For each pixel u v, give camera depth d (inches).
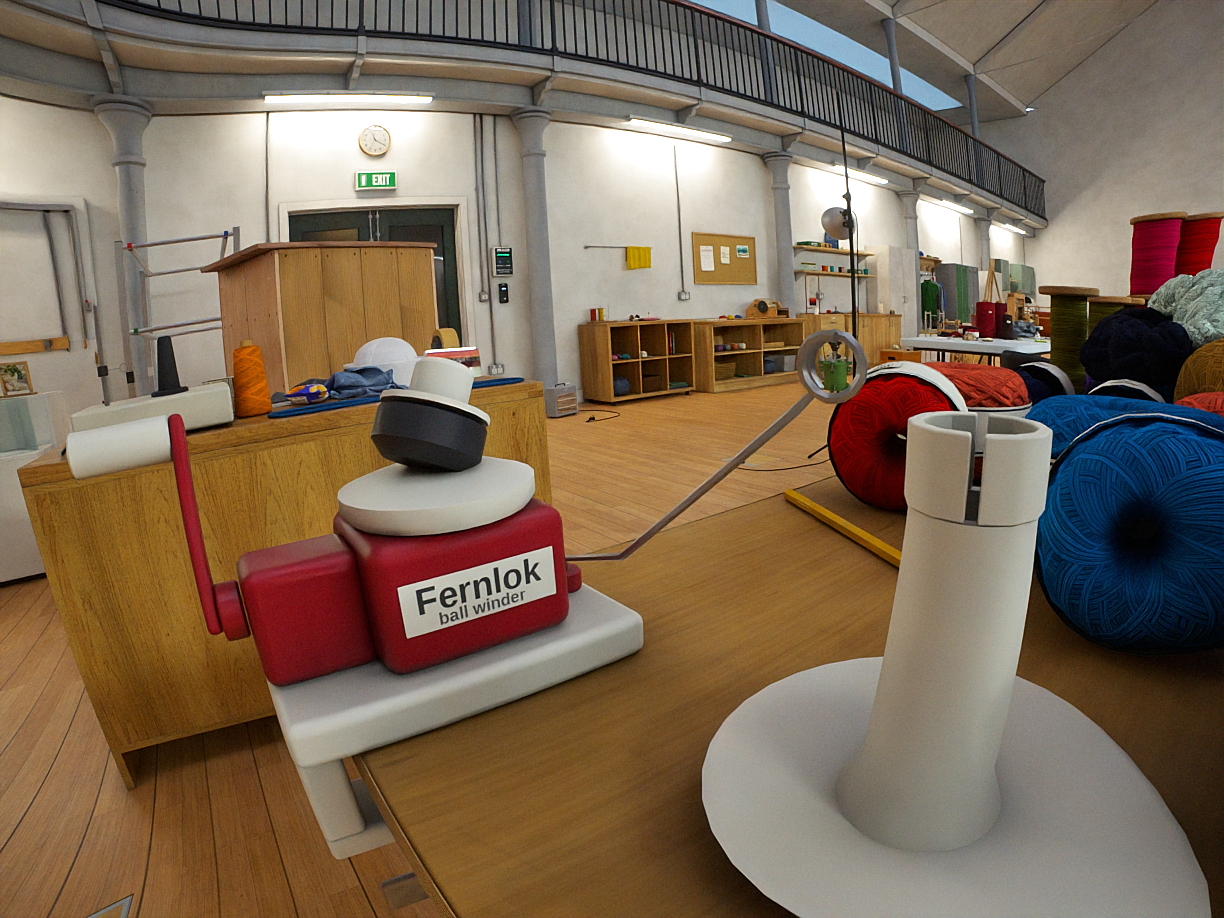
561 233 245.56
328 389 60.71
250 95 157.76
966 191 392.40
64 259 143.19
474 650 7.42
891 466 13.22
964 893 3.60
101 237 150.69
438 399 7.17
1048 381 19.50
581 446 178.26
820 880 3.94
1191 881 3.39
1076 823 3.98
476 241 226.07
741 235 301.46
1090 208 470.22
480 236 225.56
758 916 4.14
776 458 152.04
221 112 163.56
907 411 12.33
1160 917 3.20
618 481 139.65
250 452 46.74
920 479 4.21
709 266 291.83
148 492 42.03
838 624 8.87
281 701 6.43
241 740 51.71
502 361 240.85
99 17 122.04
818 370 316.25
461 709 7.03
